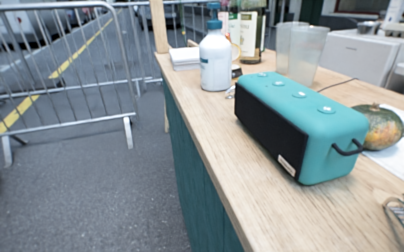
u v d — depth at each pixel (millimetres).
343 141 215
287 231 202
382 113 279
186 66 675
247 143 325
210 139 338
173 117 795
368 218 210
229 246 334
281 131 247
